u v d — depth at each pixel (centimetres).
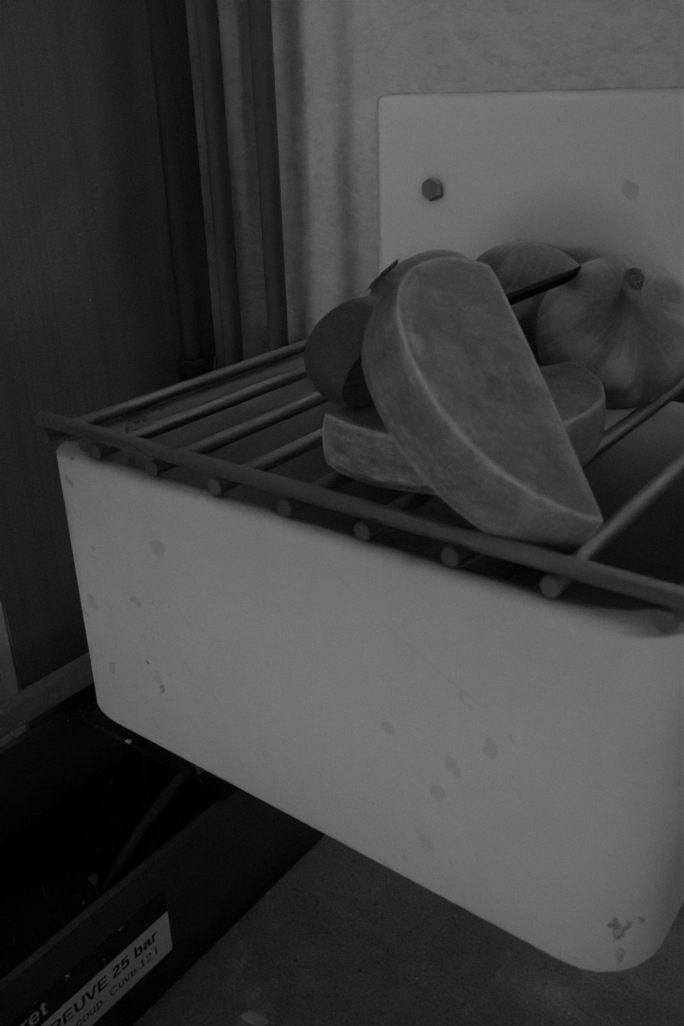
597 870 35.5
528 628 33.3
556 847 36.1
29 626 76.8
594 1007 69.1
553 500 32.5
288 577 40.0
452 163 63.0
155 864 65.4
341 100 69.9
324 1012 69.2
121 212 74.8
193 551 43.4
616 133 56.0
